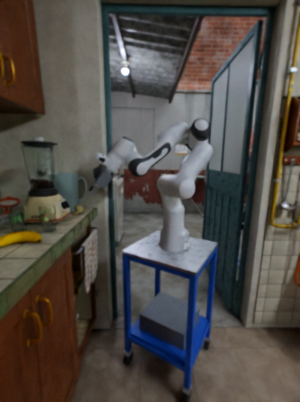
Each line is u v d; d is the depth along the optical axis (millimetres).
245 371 1197
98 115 1189
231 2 1155
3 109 1069
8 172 1245
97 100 1172
